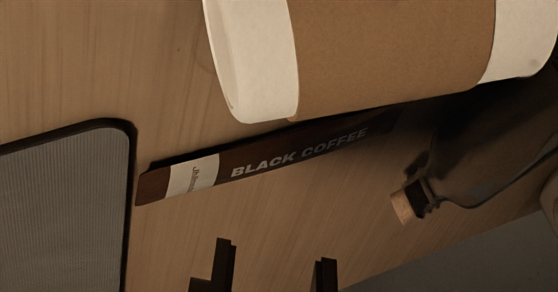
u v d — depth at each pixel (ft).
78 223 1.050
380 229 1.608
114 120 0.937
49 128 0.899
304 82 0.719
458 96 1.311
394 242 1.704
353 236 1.570
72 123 0.911
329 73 0.720
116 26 0.824
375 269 1.782
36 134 0.897
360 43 0.711
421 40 0.722
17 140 0.888
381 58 0.723
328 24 0.701
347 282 1.762
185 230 1.232
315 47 0.705
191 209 1.190
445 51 0.734
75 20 0.792
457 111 1.353
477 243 2.874
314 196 1.350
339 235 1.533
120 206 1.065
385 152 1.346
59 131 0.903
